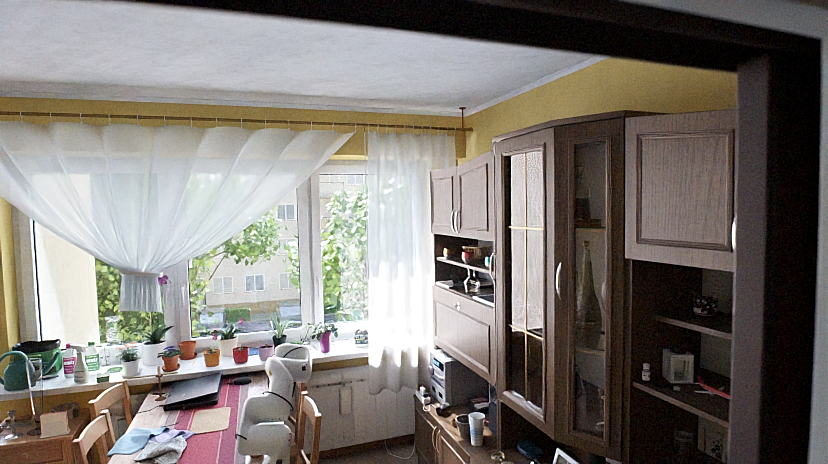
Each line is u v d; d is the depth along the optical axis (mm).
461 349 2846
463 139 3505
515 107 2856
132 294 2649
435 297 3209
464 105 3228
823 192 430
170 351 2886
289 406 1624
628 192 1560
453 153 3483
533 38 413
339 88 2698
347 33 1840
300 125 3097
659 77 1857
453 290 2971
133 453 2031
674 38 470
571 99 2367
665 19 399
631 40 451
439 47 2027
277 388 1638
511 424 2491
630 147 1544
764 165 471
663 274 1632
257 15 335
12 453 2387
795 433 523
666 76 1825
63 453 2464
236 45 1942
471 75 2478
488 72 2427
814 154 511
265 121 2844
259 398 1605
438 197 3097
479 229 2562
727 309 1610
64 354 2743
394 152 3327
